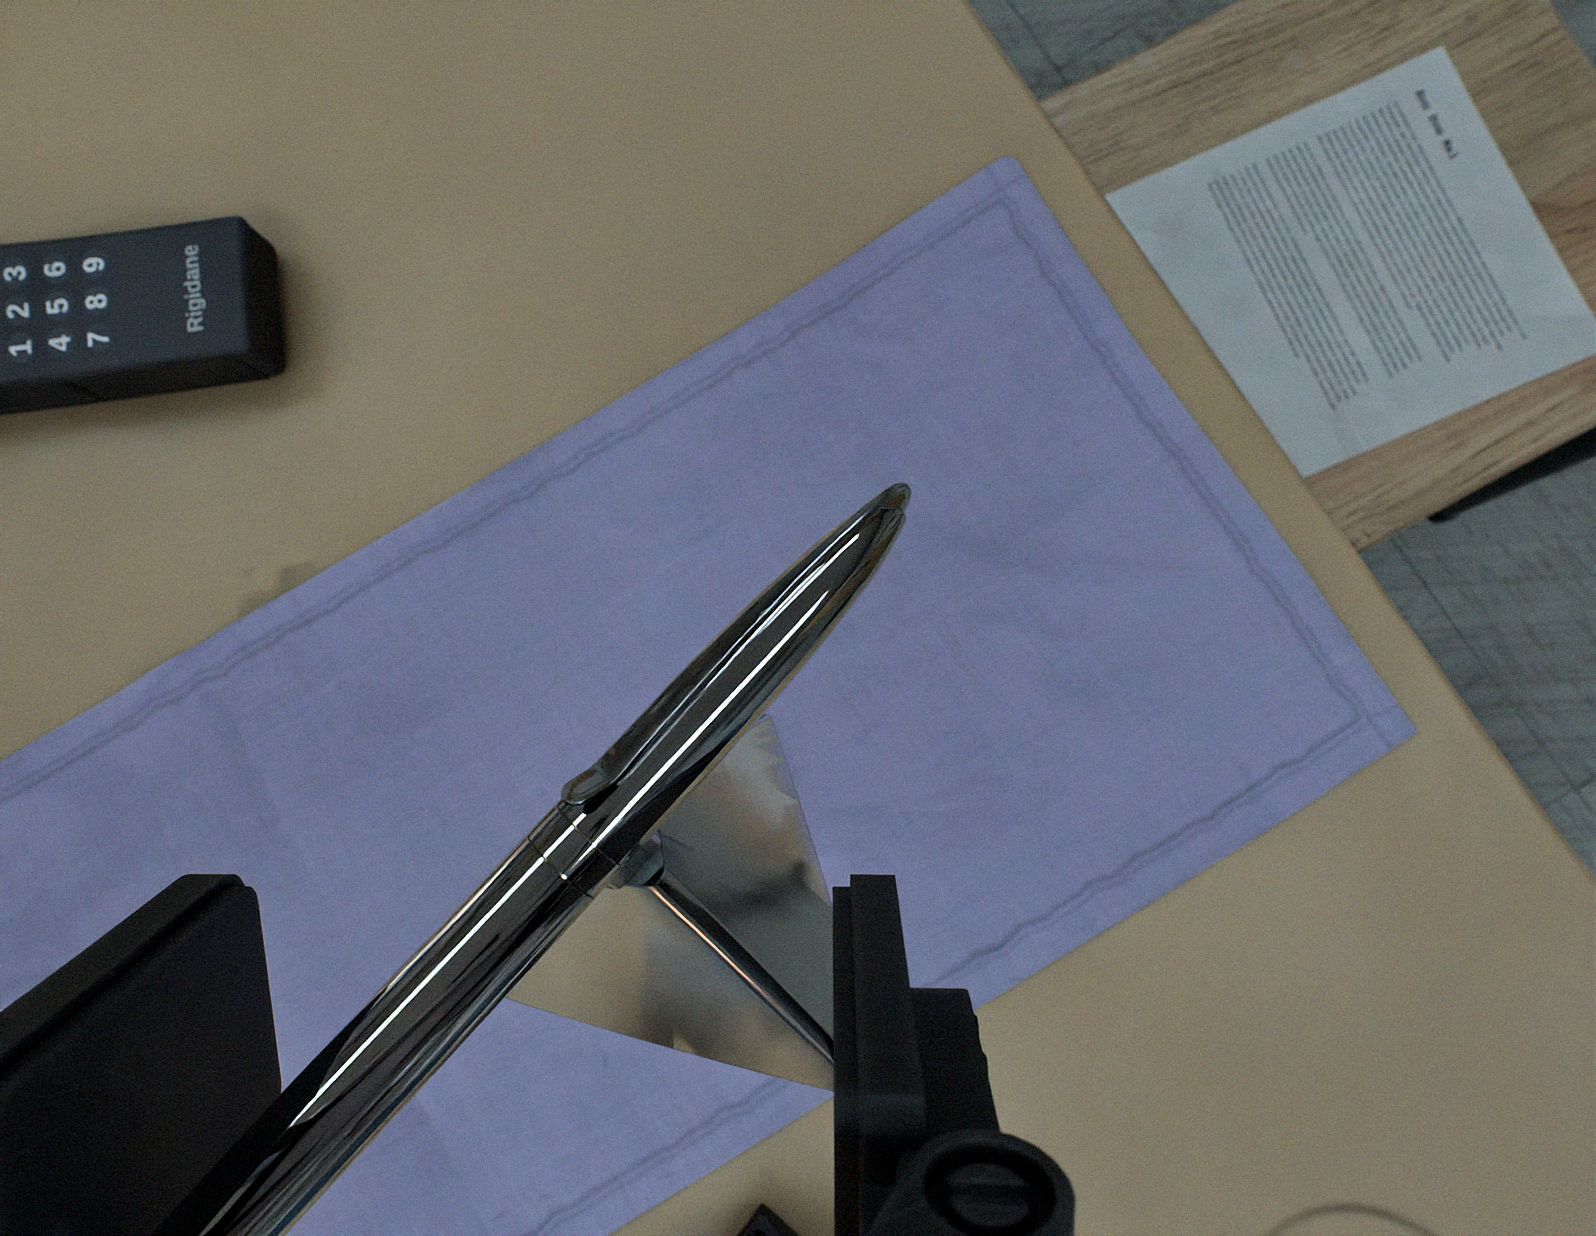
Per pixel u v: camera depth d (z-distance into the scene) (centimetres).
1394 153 65.5
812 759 32.7
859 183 35.1
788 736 32.9
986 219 34.6
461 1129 32.0
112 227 36.5
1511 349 63.6
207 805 33.5
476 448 34.7
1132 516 33.1
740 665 11.2
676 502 34.0
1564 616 105.6
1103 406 33.6
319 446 35.1
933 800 32.3
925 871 32.1
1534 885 31.2
